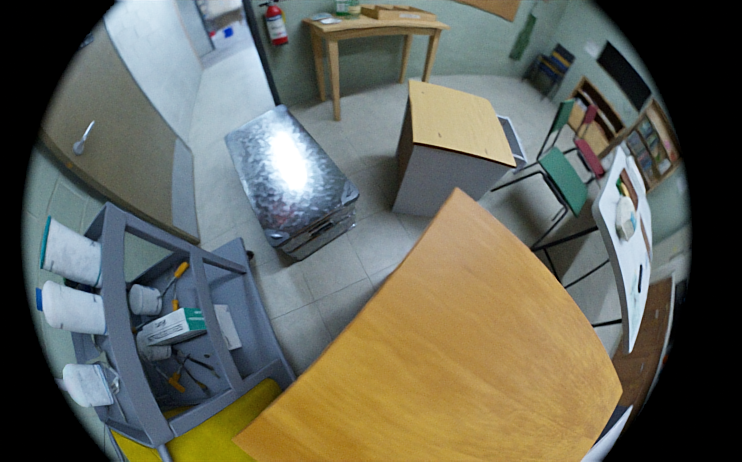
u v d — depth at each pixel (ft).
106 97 0.908
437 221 0.878
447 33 3.932
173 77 3.720
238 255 3.000
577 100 4.268
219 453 0.651
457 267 0.809
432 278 0.796
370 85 5.250
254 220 3.765
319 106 4.878
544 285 0.764
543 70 4.889
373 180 4.041
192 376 1.354
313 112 4.790
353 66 4.486
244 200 3.918
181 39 3.835
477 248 0.836
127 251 1.772
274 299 3.279
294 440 0.551
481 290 0.773
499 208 3.863
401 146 3.407
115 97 1.151
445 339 0.712
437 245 0.842
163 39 2.465
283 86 4.233
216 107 5.216
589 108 2.014
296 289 3.343
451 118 2.186
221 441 0.775
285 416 0.596
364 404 0.627
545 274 0.783
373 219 3.762
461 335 0.714
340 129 4.541
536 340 0.673
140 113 2.031
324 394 0.641
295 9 2.391
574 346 0.621
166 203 2.733
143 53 1.723
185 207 3.388
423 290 0.780
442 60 5.033
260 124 3.156
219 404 0.983
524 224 3.741
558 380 0.565
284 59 3.527
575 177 2.488
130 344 0.559
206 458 0.513
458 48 4.582
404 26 2.665
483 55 4.982
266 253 3.548
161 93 3.106
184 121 4.564
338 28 2.324
